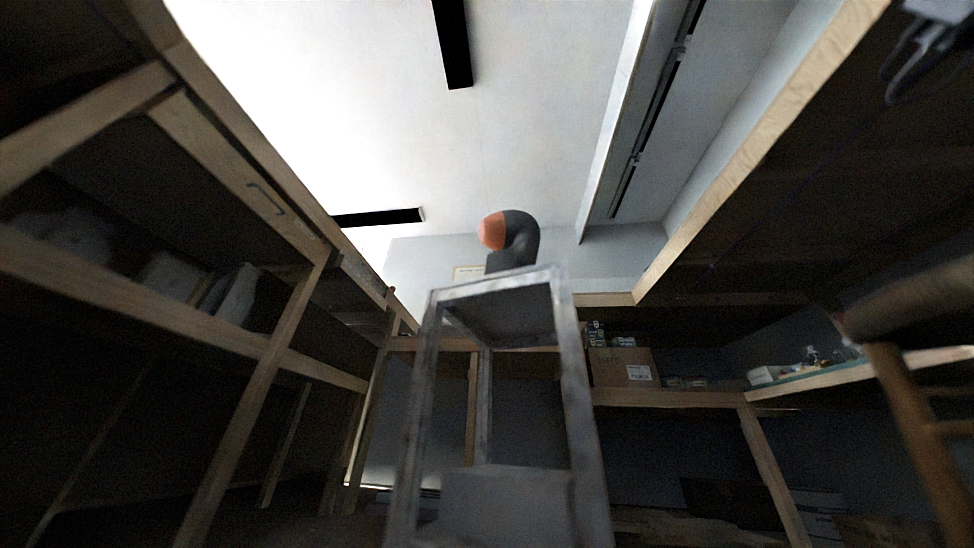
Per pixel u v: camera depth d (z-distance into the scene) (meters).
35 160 0.353
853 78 0.514
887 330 0.385
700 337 1.788
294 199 0.802
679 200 2.164
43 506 0.571
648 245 2.328
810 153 0.656
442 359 1.735
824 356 1.153
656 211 2.358
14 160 0.336
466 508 0.477
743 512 1.096
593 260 2.324
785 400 1.003
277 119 1.801
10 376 0.528
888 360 0.406
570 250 2.420
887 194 0.741
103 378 0.666
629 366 1.175
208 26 1.370
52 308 0.575
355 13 1.317
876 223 0.839
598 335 1.273
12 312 0.522
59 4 0.465
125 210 0.706
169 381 0.806
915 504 0.862
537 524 0.424
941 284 0.323
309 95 1.663
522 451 1.630
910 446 0.369
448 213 2.510
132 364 0.723
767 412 1.256
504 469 0.616
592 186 1.993
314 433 1.406
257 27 1.373
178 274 0.593
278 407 1.194
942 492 0.334
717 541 0.871
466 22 1.333
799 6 1.178
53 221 0.434
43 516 0.559
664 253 1.028
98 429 0.653
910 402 0.377
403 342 1.393
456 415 1.797
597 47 1.392
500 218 0.920
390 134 1.868
